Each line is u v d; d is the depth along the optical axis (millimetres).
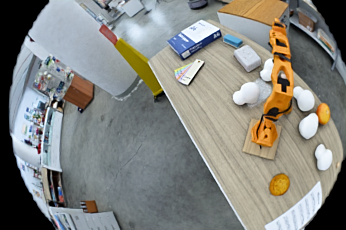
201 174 1297
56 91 2155
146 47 2791
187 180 1332
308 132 293
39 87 1685
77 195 2108
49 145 3035
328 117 254
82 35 1221
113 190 1698
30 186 2106
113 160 1923
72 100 2711
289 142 368
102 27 940
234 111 520
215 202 1105
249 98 456
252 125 454
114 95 2396
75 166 2495
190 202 1209
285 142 377
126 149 1880
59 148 3461
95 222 1074
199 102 609
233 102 536
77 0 4175
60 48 1090
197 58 722
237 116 507
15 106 2816
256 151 412
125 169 1749
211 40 715
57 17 738
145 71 1514
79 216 928
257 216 310
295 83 423
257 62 511
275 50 260
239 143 464
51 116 3927
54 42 956
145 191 1479
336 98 711
